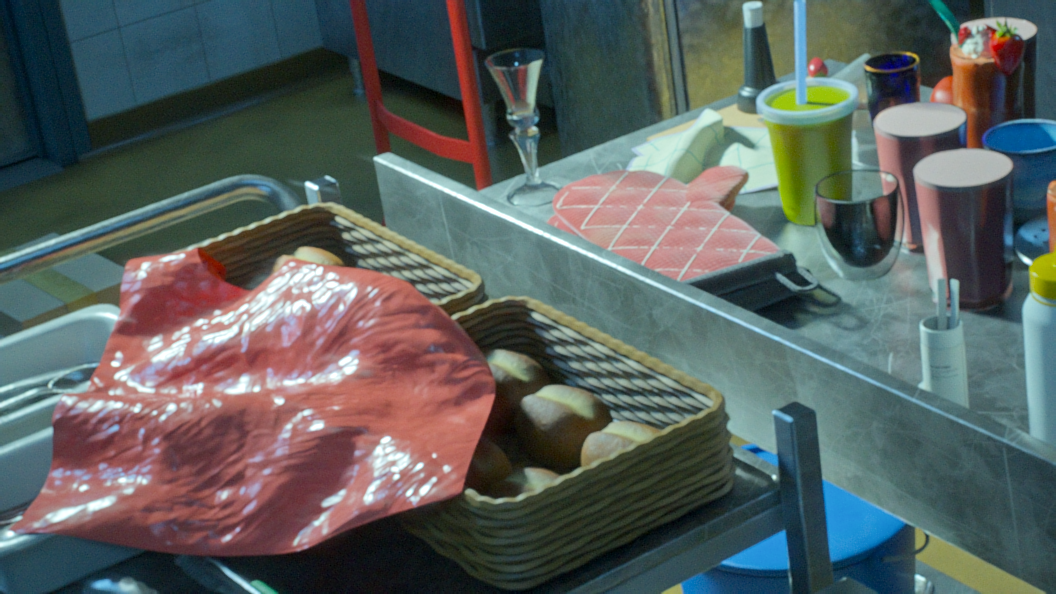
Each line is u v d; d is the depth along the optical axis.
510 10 4.840
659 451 1.629
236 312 1.872
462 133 5.150
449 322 1.787
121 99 5.324
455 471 1.611
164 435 1.714
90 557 1.688
